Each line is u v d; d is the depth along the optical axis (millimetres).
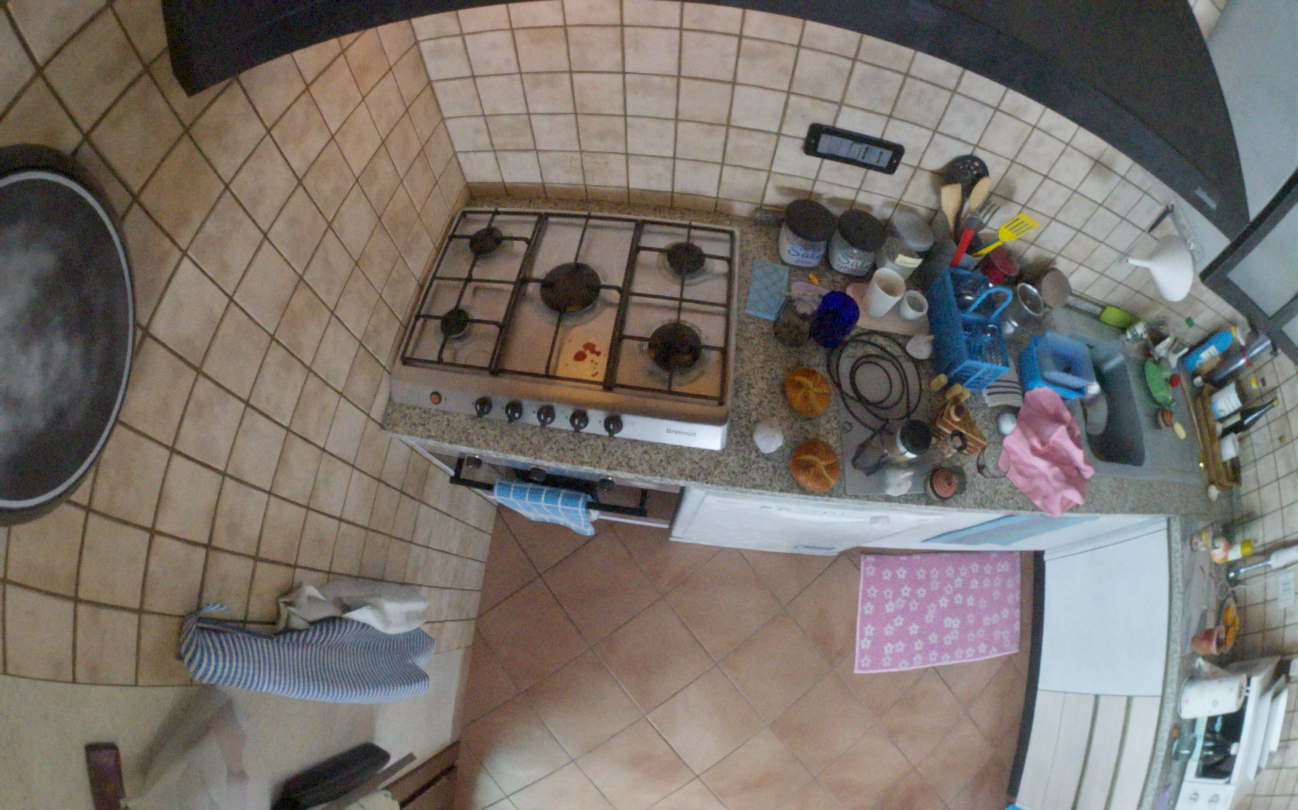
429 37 689
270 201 485
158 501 350
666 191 1050
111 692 215
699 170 972
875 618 1498
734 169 953
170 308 353
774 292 983
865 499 818
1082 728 868
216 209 392
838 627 1498
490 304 950
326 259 642
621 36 693
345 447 767
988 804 1118
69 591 192
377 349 841
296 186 532
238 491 497
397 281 873
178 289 360
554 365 894
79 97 137
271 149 455
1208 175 177
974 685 1357
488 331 925
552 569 1597
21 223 96
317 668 577
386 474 921
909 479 784
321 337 669
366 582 845
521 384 869
